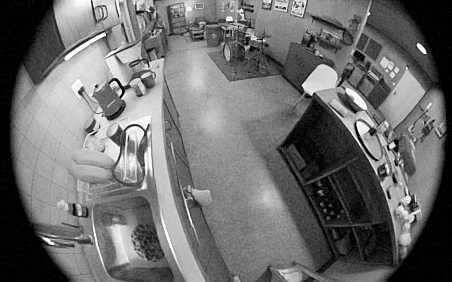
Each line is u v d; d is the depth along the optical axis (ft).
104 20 1.021
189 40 14.063
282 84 7.781
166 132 2.431
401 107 4.593
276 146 4.980
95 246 0.543
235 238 2.993
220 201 3.710
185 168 3.340
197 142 4.982
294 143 4.219
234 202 3.703
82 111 1.493
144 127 1.750
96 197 1.003
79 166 0.642
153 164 1.418
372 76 6.994
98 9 0.701
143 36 6.281
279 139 5.186
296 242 2.759
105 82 1.471
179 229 1.005
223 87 7.188
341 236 2.074
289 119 5.898
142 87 2.106
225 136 5.196
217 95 6.727
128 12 4.266
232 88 7.155
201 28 13.480
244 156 4.696
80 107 1.429
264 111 6.133
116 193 1.124
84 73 1.487
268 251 2.677
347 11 2.434
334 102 2.144
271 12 7.263
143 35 6.660
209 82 7.483
